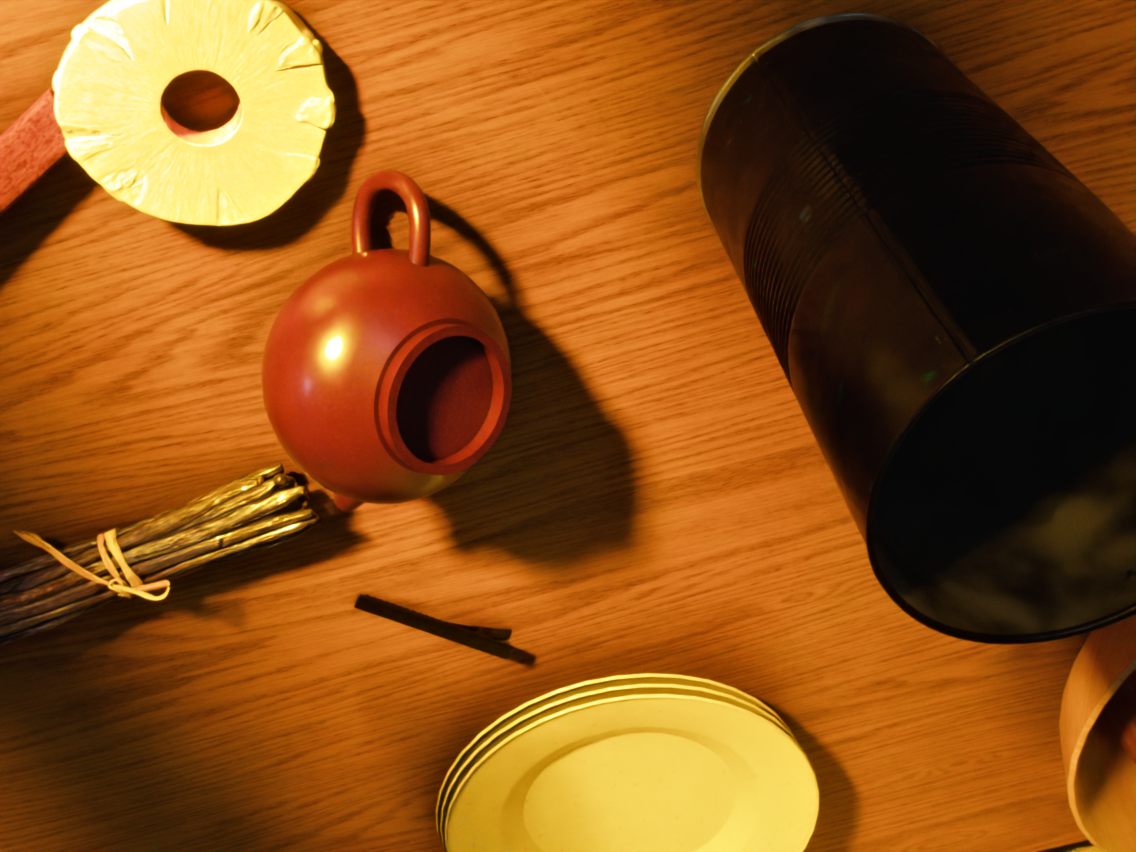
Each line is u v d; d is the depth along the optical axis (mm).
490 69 421
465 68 420
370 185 430
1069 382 374
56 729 578
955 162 326
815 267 335
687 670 604
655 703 573
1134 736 590
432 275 414
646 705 574
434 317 405
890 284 302
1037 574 337
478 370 422
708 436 523
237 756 603
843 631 601
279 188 424
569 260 467
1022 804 700
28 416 479
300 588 545
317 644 566
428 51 415
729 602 581
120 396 478
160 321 462
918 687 631
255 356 475
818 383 322
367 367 395
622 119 437
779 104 393
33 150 406
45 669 556
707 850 655
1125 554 329
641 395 506
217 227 443
